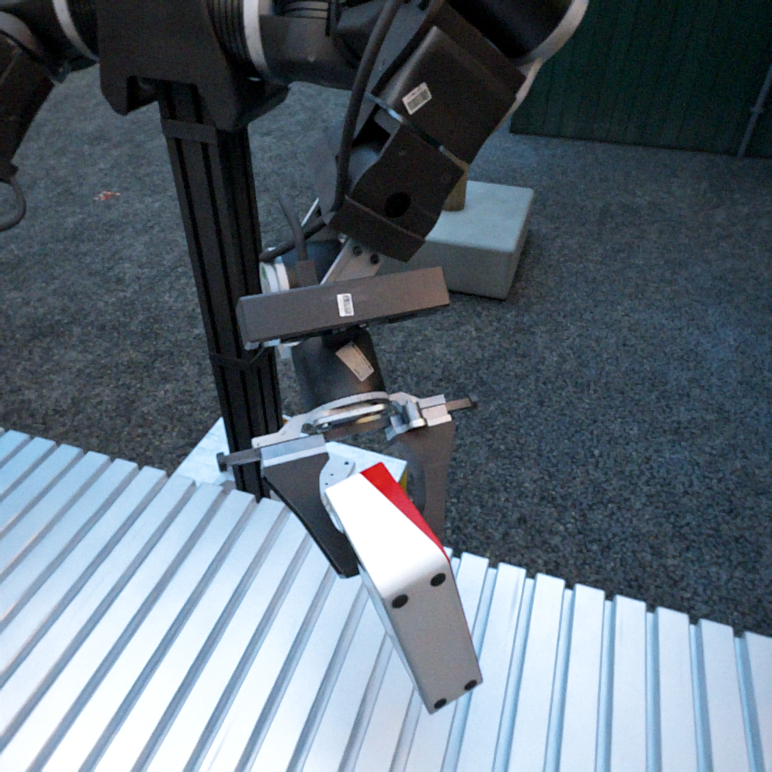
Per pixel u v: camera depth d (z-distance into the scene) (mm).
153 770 451
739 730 479
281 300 354
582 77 3658
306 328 357
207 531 610
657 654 524
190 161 650
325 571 577
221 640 525
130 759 457
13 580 567
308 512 387
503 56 374
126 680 499
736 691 501
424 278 381
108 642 523
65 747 462
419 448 416
